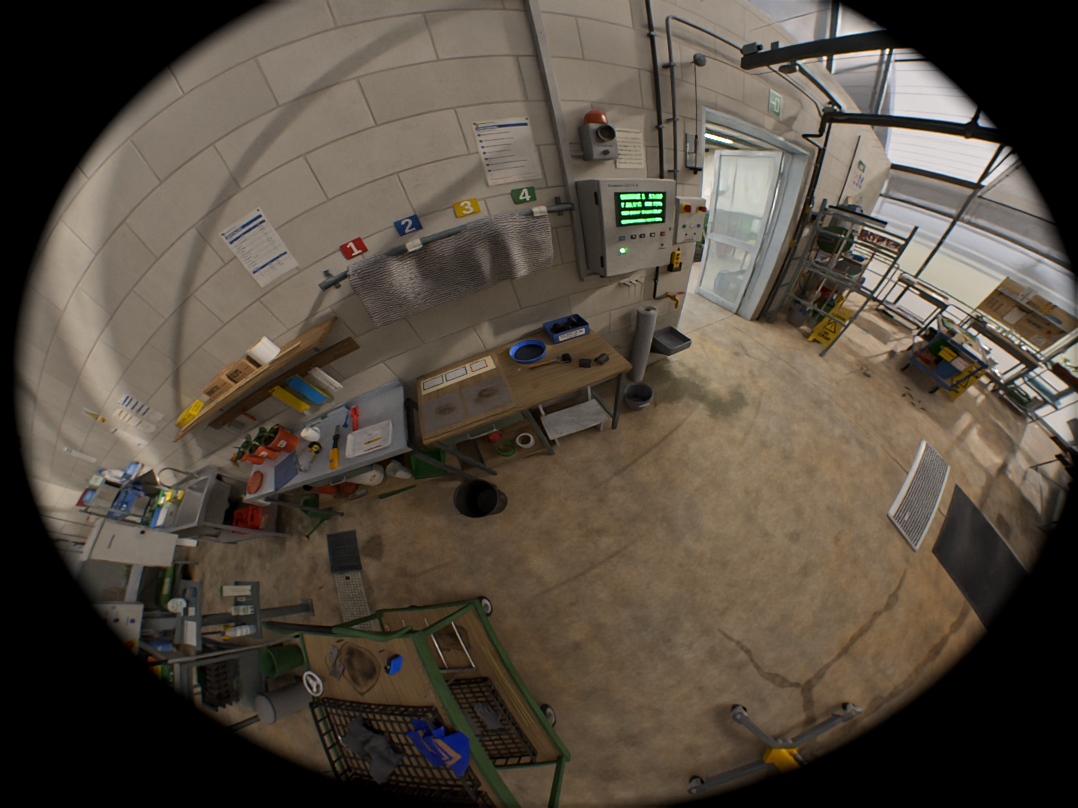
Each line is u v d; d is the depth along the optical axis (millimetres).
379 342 962
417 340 1049
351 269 580
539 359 1140
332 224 505
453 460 1449
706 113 480
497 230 670
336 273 645
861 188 995
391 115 298
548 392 1003
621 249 873
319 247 540
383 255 604
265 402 832
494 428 998
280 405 899
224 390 548
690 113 472
